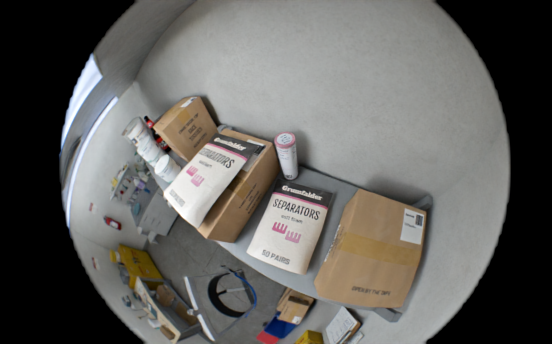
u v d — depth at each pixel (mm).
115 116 900
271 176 544
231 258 1828
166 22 148
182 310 1026
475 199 102
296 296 1077
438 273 133
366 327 224
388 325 143
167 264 1691
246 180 401
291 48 238
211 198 327
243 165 426
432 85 130
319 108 350
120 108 944
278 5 146
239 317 905
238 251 434
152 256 1743
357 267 241
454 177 211
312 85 302
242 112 520
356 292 205
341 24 147
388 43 131
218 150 418
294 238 389
